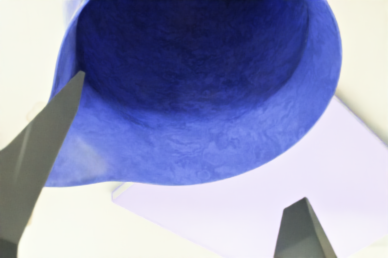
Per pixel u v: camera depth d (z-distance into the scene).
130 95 0.222
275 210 0.391
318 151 0.350
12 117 0.314
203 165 0.195
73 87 0.116
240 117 0.207
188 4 0.266
